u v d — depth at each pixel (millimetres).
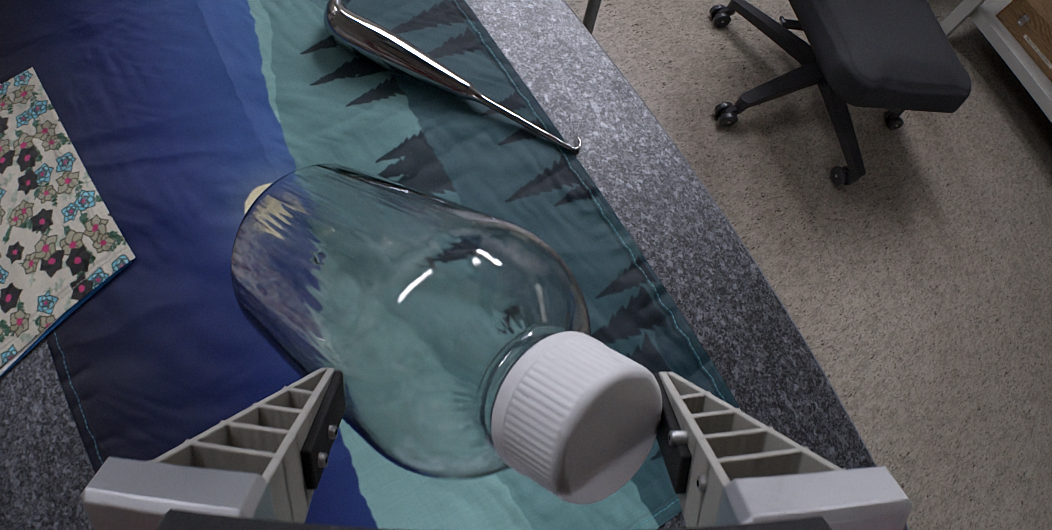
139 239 336
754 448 123
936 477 1435
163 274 332
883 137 1760
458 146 386
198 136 361
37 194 329
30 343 304
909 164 1748
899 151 1756
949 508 1414
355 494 315
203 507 90
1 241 317
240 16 393
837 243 1597
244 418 126
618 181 397
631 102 418
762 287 391
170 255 336
